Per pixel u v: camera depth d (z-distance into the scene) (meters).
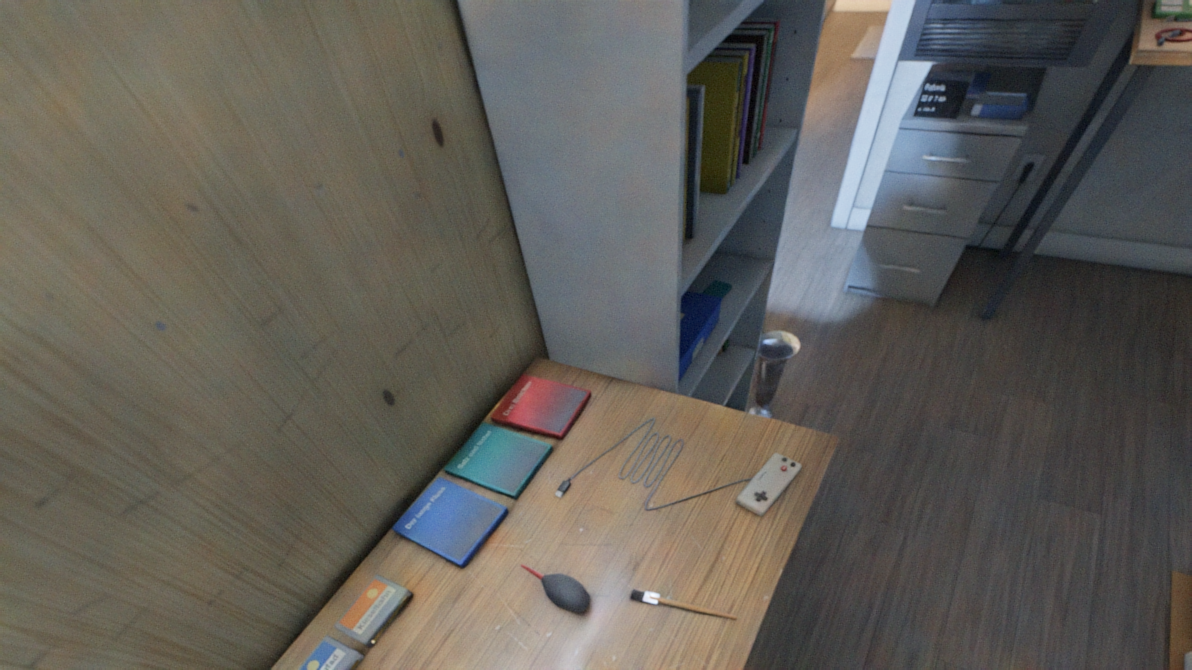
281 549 0.658
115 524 0.486
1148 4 1.406
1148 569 1.394
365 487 0.743
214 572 0.590
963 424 1.720
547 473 0.825
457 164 0.671
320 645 0.687
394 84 0.559
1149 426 1.632
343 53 0.504
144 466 0.489
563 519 0.774
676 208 0.658
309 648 0.709
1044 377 1.786
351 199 0.566
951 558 1.475
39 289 0.385
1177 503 1.484
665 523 0.749
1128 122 1.731
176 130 0.418
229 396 0.532
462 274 0.752
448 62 0.605
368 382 0.678
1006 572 1.435
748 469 0.784
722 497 0.762
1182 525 1.448
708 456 0.806
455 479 0.841
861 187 2.236
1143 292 1.949
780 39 0.916
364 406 0.687
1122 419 1.658
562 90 0.604
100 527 0.476
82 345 0.417
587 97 0.597
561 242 0.784
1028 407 1.726
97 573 0.488
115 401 0.450
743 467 0.787
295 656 0.705
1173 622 1.311
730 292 1.206
